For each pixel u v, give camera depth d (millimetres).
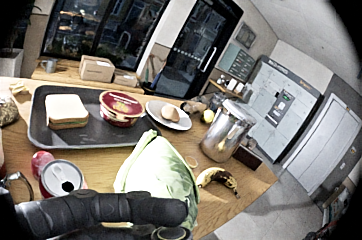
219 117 545
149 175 244
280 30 2969
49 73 1399
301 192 2800
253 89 3763
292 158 3304
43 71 1366
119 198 105
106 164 350
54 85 440
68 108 376
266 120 3495
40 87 396
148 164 265
